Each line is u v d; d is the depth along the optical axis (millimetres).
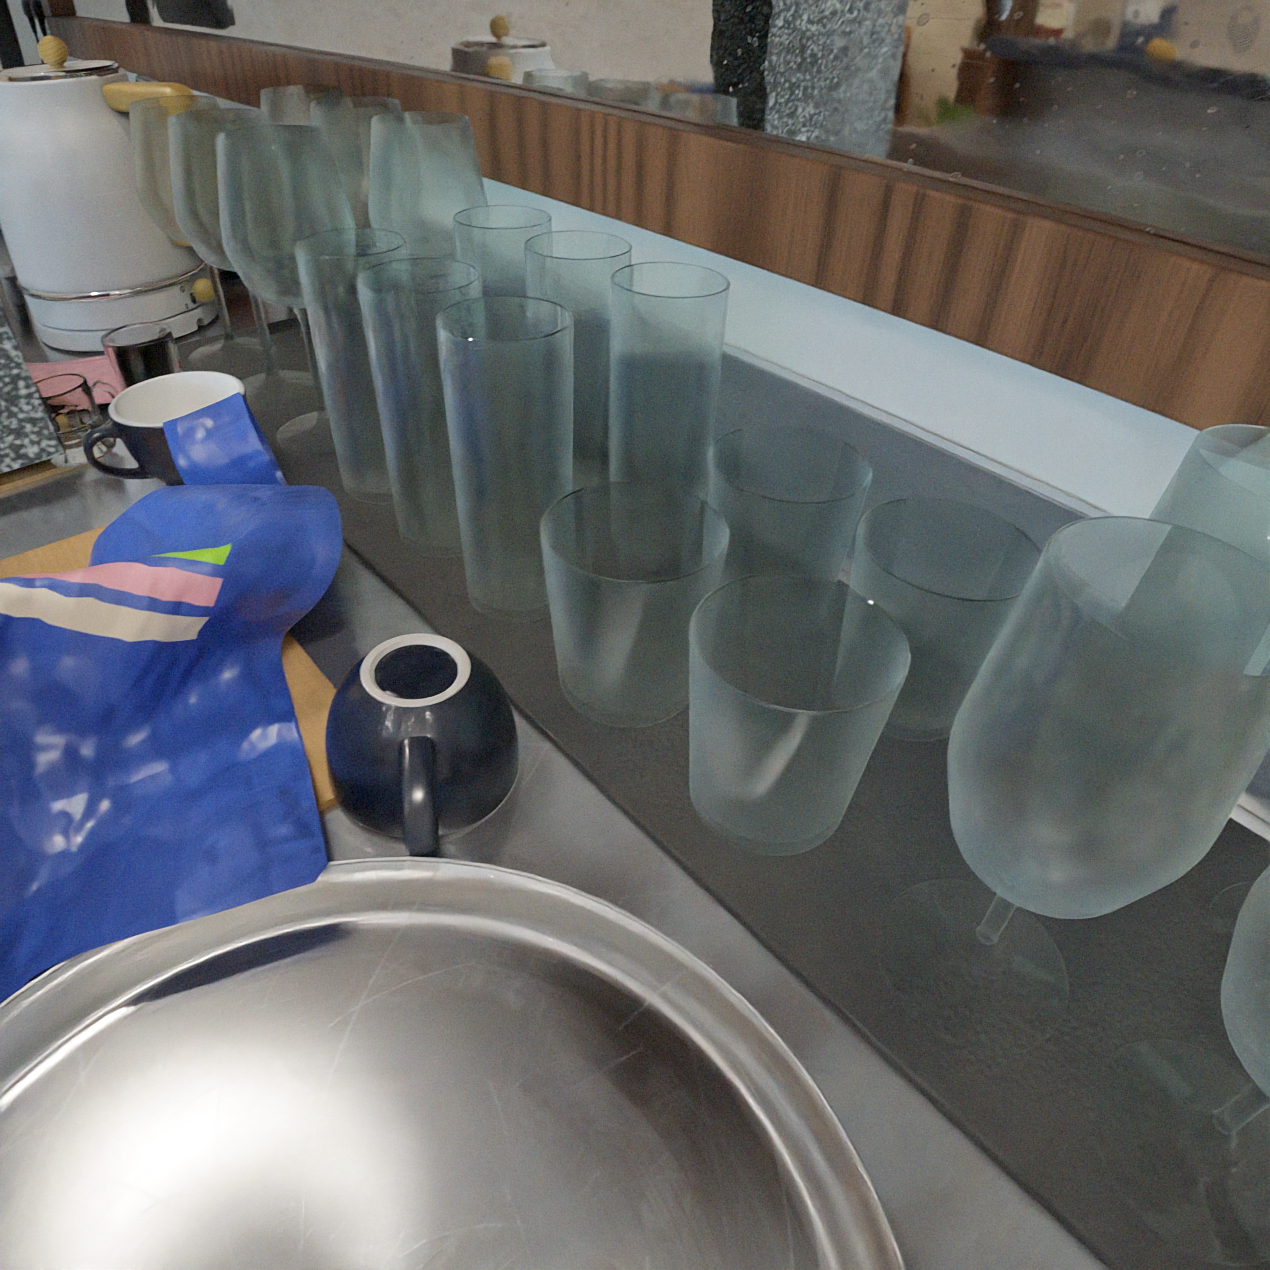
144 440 513
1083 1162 257
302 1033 285
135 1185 244
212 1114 262
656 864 348
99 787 353
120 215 681
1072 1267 239
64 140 640
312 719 397
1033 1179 253
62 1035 276
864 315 450
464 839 353
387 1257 235
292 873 306
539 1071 279
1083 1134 264
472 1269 234
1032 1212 251
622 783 373
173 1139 255
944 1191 256
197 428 504
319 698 408
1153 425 360
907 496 460
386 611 468
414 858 319
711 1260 238
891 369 451
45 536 512
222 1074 272
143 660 360
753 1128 268
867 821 362
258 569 374
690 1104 273
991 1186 257
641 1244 241
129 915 289
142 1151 252
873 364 458
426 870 319
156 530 440
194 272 756
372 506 541
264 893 298
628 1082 278
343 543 518
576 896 311
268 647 420
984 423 422
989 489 420
